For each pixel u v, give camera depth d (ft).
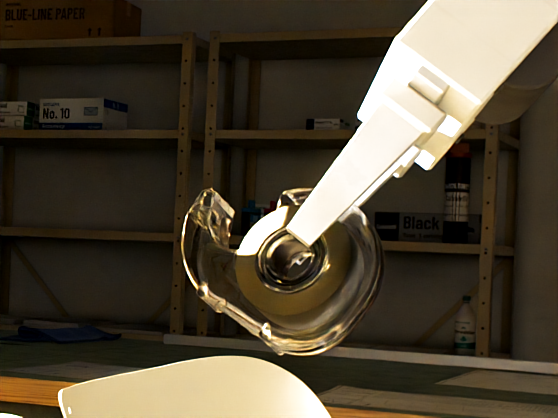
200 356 9.597
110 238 16.473
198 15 17.660
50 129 17.011
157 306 17.812
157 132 16.248
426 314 16.396
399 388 7.924
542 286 15.877
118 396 2.525
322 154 16.949
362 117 2.466
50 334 10.416
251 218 16.051
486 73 2.063
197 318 15.984
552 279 15.836
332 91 16.915
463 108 2.109
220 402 2.567
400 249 15.042
